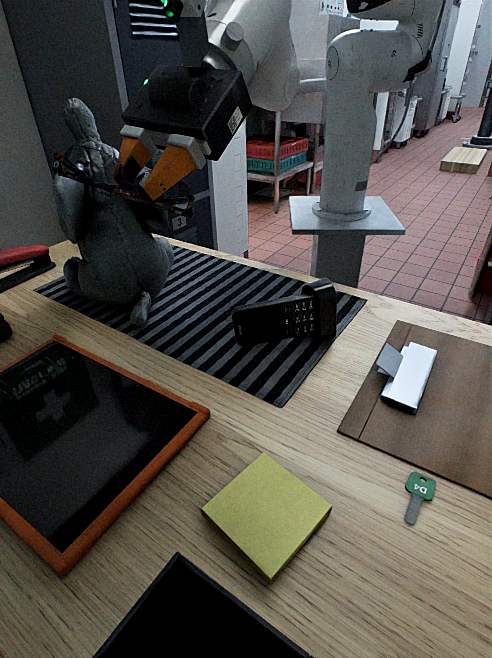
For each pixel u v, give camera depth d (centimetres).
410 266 230.4
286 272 66.6
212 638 24.0
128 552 28.9
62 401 40.6
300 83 271.7
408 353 45.5
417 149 525.3
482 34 897.7
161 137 38.7
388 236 269.7
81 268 54.8
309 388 43.0
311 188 356.5
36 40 89.3
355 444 36.6
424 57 64.5
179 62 93.2
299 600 26.0
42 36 87.5
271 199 347.5
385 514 30.9
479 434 36.8
